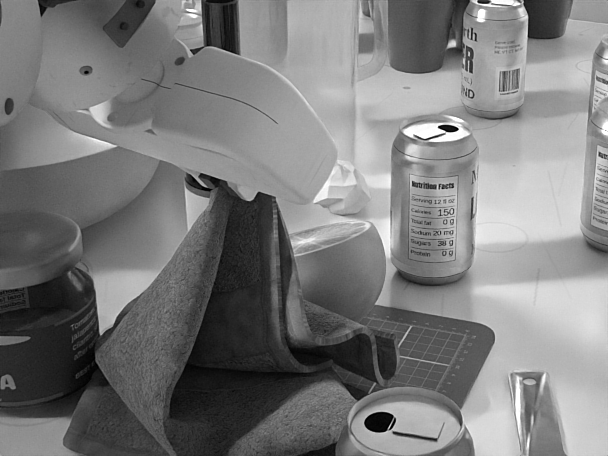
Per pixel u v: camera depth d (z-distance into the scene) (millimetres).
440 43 1356
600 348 853
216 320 752
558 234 1013
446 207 892
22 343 732
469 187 899
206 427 724
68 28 554
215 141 603
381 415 600
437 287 923
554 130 1226
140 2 576
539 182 1108
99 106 653
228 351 747
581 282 939
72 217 920
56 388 755
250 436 708
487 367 825
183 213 1022
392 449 551
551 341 859
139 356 713
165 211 1024
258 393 749
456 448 557
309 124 632
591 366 832
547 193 1087
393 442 556
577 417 777
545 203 1067
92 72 577
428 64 1362
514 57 1220
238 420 732
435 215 893
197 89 624
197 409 741
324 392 726
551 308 901
